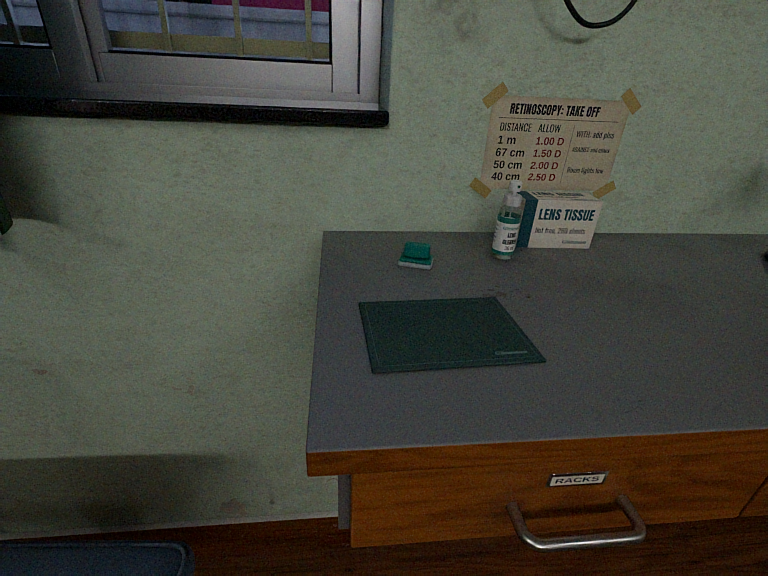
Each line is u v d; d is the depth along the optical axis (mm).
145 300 628
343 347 350
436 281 470
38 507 820
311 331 686
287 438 799
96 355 666
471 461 273
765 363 357
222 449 795
